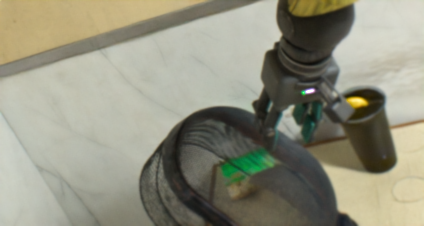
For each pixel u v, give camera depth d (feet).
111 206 5.237
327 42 2.510
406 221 3.656
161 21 4.328
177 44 4.416
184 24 4.334
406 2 3.958
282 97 2.796
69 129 4.952
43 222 5.075
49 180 5.241
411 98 4.252
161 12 4.327
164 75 4.553
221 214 3.481
